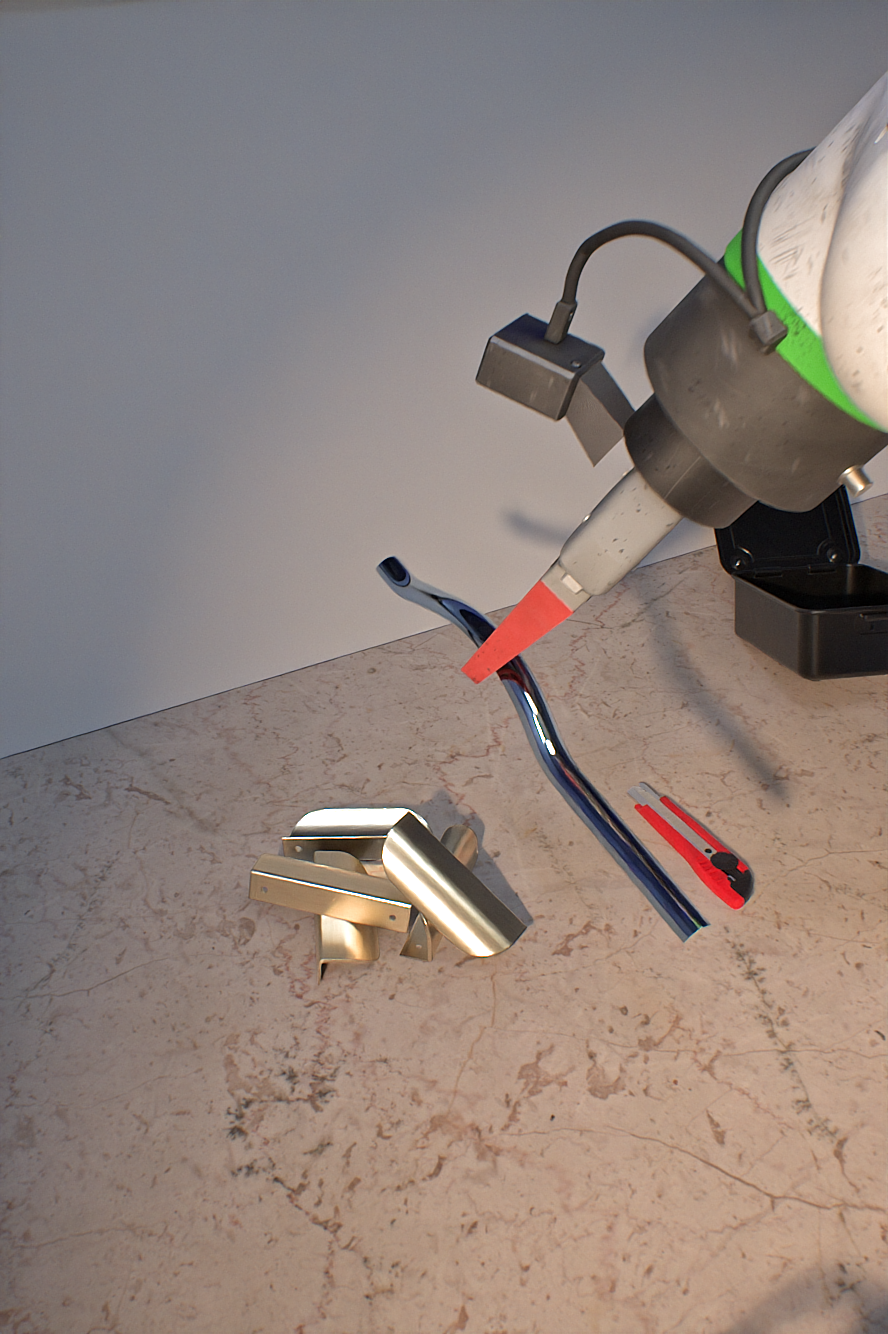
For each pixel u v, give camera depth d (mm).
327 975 923
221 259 1058
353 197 1090
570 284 549
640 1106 816
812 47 1250
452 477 1270
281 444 1162
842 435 486
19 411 1033
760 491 506
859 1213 745
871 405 348
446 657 1296
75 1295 715
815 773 1113
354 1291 713
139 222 1012
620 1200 758
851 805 1073
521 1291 710
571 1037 867
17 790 1123
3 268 978
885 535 1505
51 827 1077
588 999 896
